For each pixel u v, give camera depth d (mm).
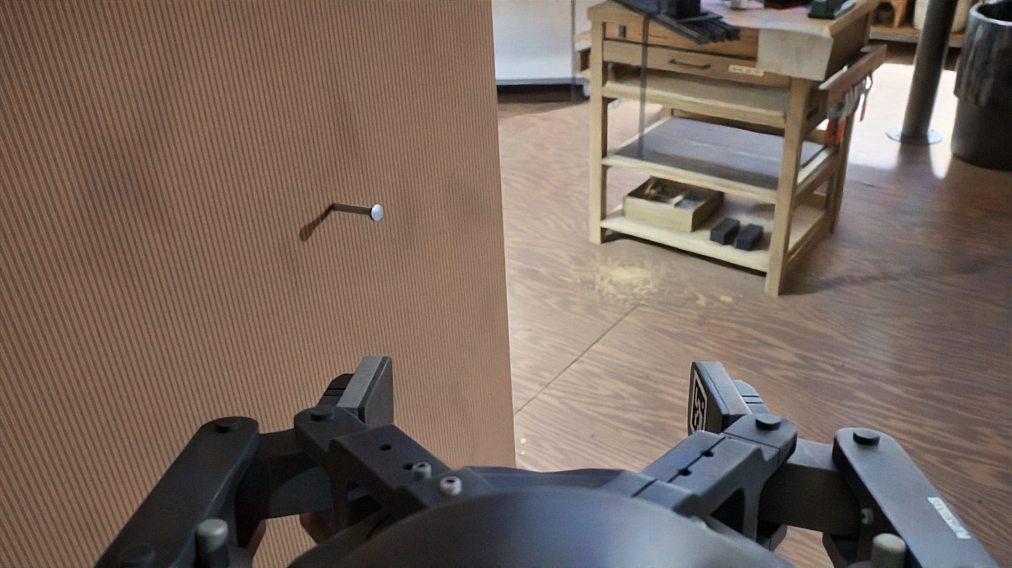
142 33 343
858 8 2412
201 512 142
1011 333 2368
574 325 2513
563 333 2479
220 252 404
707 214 2878
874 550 134
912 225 2951
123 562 126
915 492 149
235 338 426
